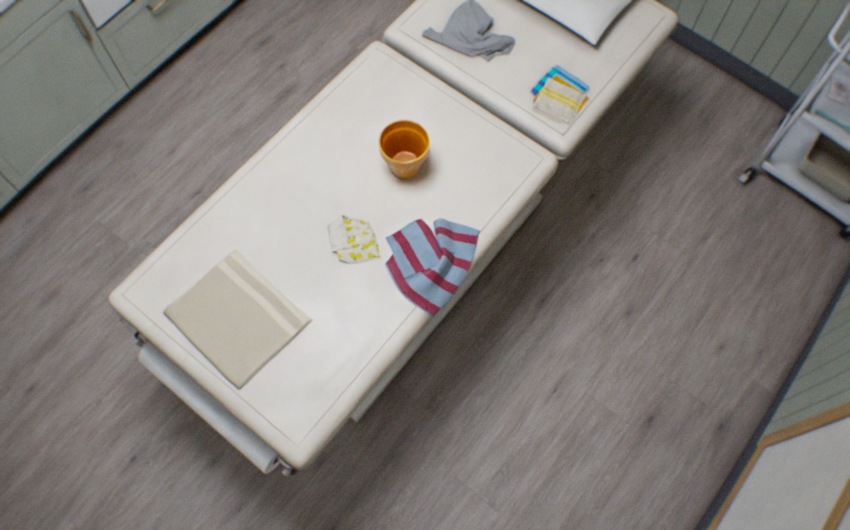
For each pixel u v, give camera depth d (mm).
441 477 2379
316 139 2050
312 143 2044
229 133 2900
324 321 1835
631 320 2597
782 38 2693
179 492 2355
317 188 1987
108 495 2348
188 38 2940
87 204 2771
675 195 2800
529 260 2688
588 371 2522
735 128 2926
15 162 2569
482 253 1941
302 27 3115
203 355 1802
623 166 2850
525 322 2592
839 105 2452
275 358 1797
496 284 2649
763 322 2597
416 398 2481
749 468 2075
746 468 2101
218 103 2957
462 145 2045
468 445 2420
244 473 2381
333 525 2319
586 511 2339
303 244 1921
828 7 2439
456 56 2170
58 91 2540
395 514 2333
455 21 2195
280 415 1744
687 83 3012
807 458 1729
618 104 2966
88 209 2763
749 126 2931
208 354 1792
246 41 3084
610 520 2328
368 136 2054
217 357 1787
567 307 2615
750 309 2616
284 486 2366
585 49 2181
